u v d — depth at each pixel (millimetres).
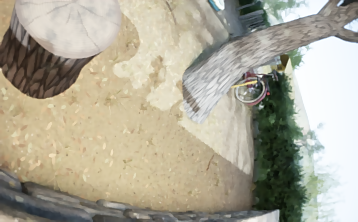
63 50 446
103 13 593
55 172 682
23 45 383
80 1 497
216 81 1707
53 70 514
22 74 519
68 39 462
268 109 4735
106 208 709
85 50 519
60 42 436
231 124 3086
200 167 1931
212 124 2318
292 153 3660
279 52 1536
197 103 1781
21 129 576
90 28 539
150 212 862
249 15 6448
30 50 400
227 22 4506
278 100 4540
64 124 791
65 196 518
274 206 3442
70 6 461
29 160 585
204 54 2567
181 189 1566
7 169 473
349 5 1199
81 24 505
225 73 1672
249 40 1547
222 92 1741
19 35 349
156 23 1648
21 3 297
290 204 3222
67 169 756
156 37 1616
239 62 1614
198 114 1837
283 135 3967
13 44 388
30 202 268
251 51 1567
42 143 665
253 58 1572
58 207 344
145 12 1512
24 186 480
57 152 705
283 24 1456
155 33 1612
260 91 5043
